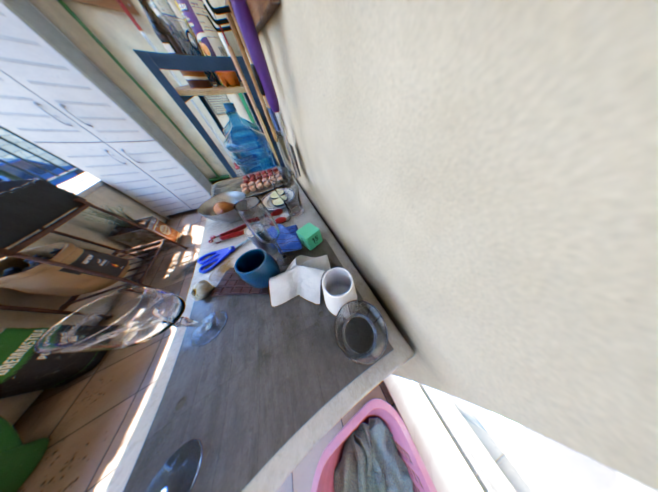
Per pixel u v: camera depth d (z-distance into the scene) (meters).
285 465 0.232
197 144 2.078
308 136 0.358
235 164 2.303
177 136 1.984
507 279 0.109
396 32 0.114
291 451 0.237
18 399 1.064
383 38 0.123
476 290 0.131
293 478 0.742
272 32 0.318
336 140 0.241
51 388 1.080
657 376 0.088
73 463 0.909
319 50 0.199
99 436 0.939
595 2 0.066
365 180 0.210
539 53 0.073
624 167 0.069
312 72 0.232
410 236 0.172
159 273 1.571
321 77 0.214
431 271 0.166
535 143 0.079
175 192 2.019
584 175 0.074
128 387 1.032
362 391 0.259
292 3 0.221
